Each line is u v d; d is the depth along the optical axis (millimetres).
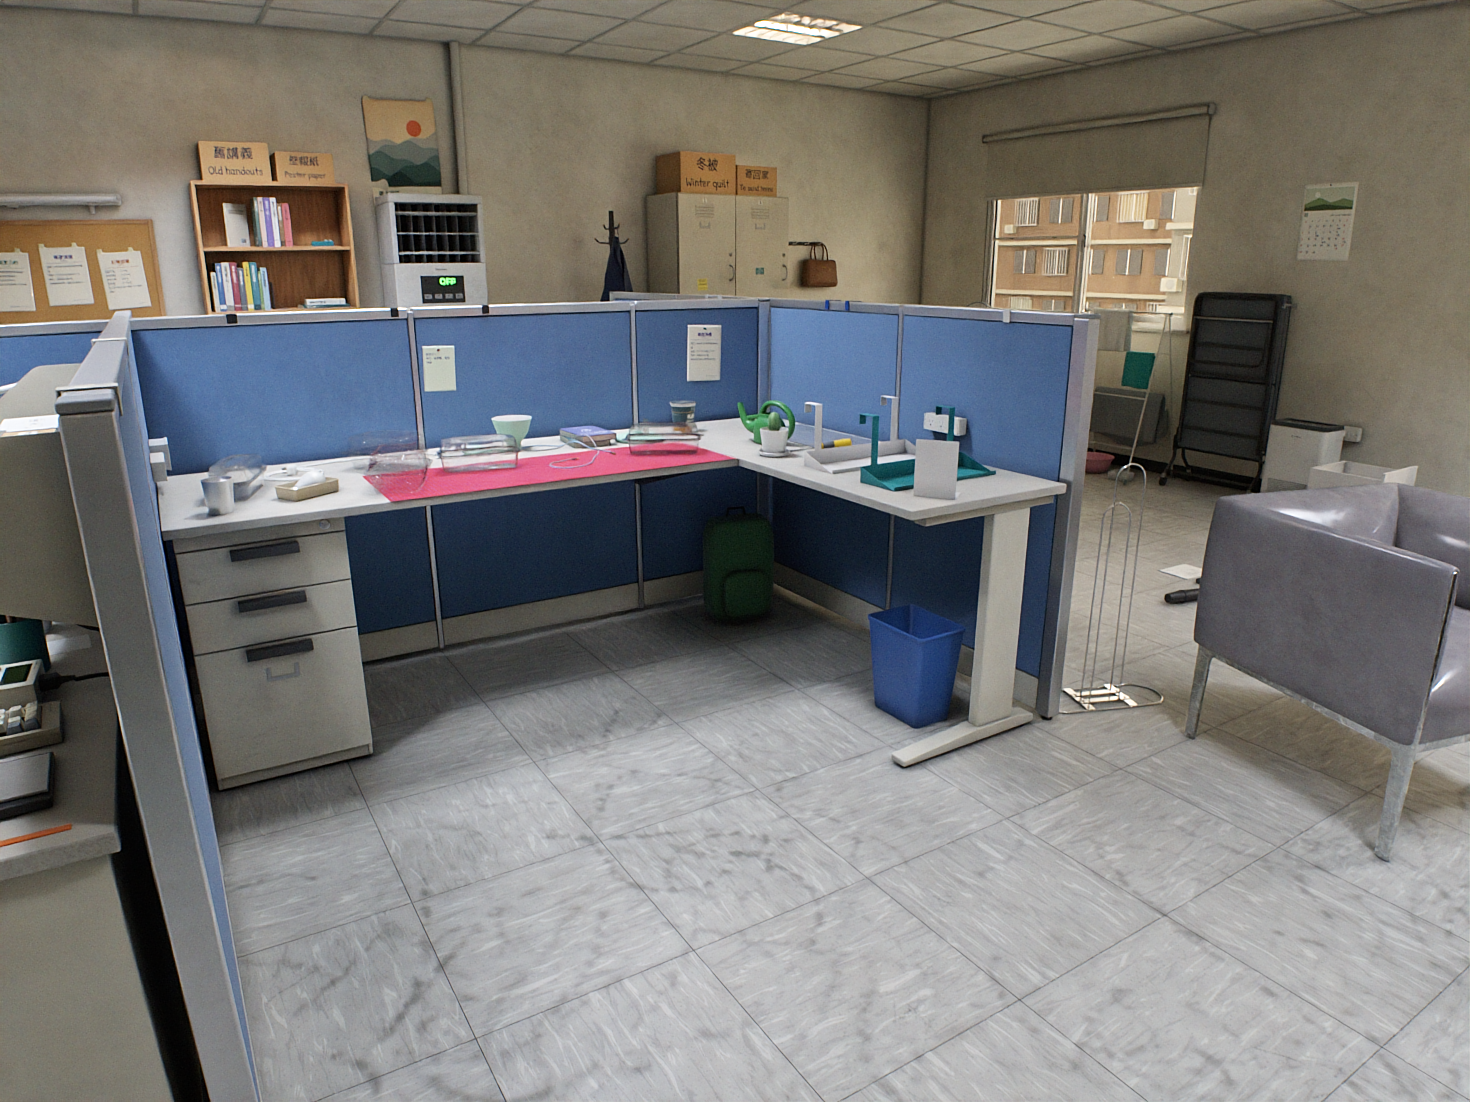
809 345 3561
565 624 3640
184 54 4882
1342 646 2188
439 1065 1603
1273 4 4634
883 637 2833
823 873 2133
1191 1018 1694
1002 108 6917
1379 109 4806
